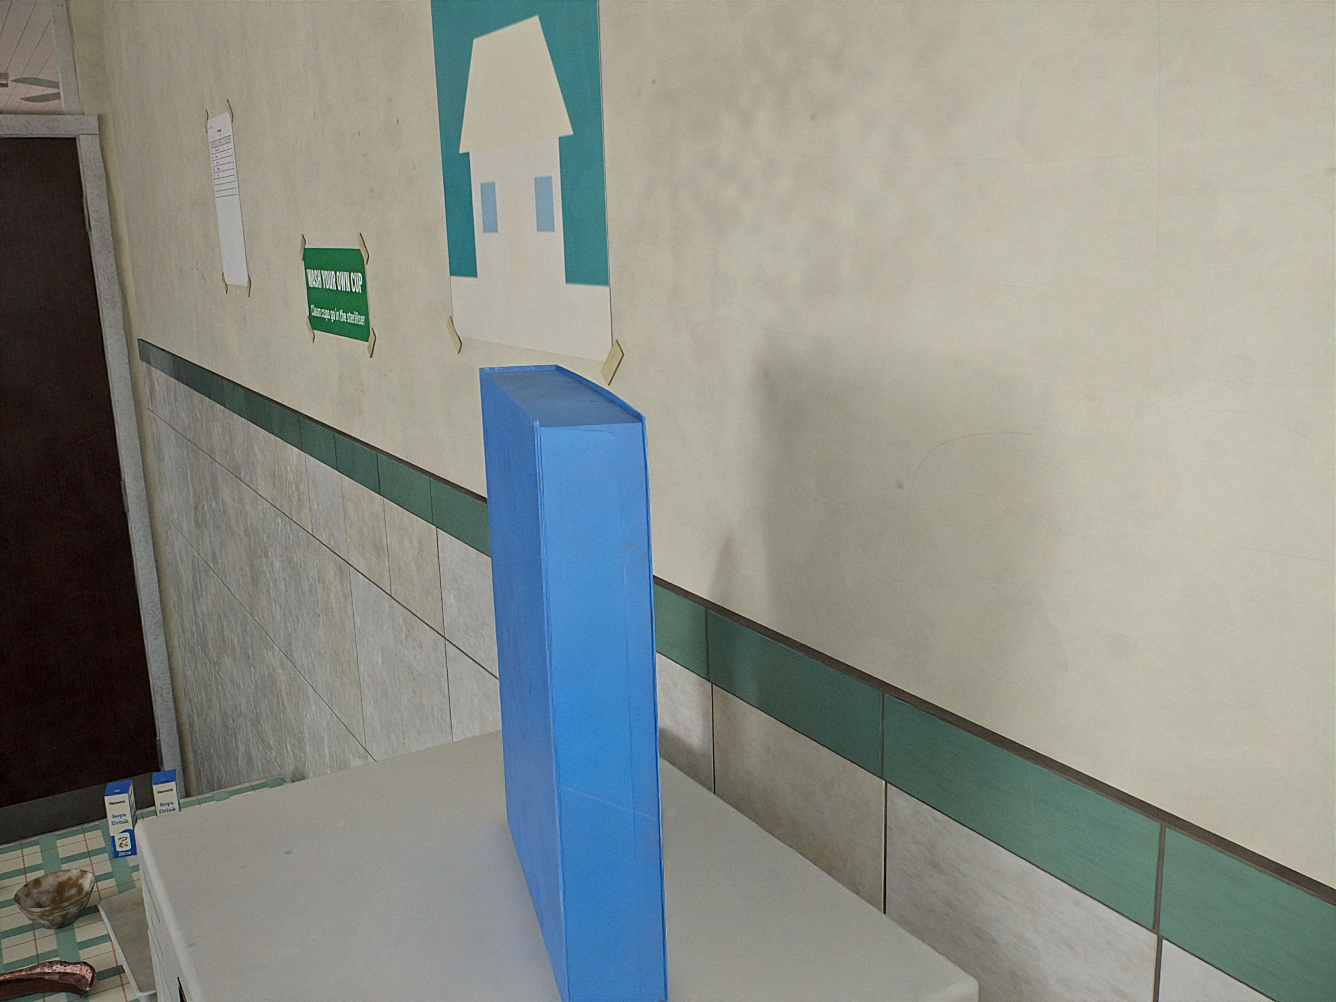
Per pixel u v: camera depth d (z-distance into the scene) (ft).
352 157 5.005
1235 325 1.684
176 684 12.048
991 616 2.177
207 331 8.348
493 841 2.666
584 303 3.371
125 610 11.682
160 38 8.307
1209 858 1.805
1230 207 1.666
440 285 4.337
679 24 2.774
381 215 4.791
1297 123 1.568
